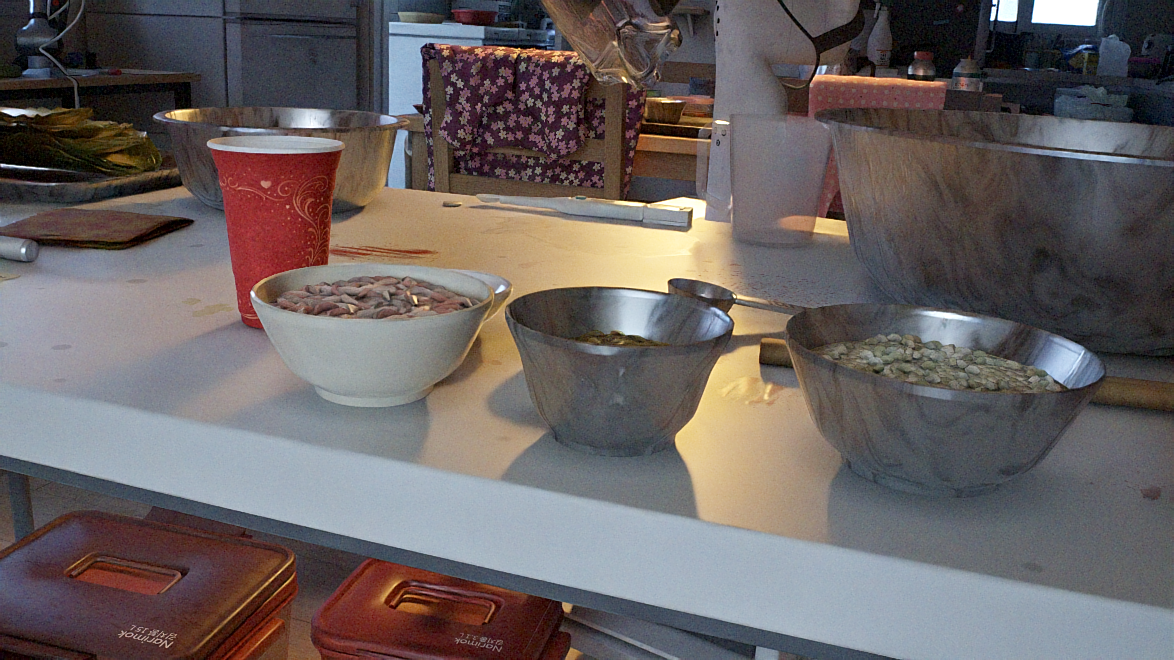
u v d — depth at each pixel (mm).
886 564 379
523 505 425
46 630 1152
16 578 1251
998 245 634
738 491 430
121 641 1137
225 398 504
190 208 1002
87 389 506
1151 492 448
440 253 856
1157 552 392
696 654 1343
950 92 1814
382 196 1128
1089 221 597
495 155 2176
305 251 607
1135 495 444
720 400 538
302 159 584
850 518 410
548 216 1056
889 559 380
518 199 1092
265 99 3673
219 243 852
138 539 1363
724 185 1318
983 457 406
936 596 376
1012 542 395
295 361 486
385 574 1184
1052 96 6475
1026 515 420
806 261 900
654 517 407
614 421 442
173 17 3564
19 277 712
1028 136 921
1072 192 593
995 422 394
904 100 1793
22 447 516
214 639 1159
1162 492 449
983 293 655
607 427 444
